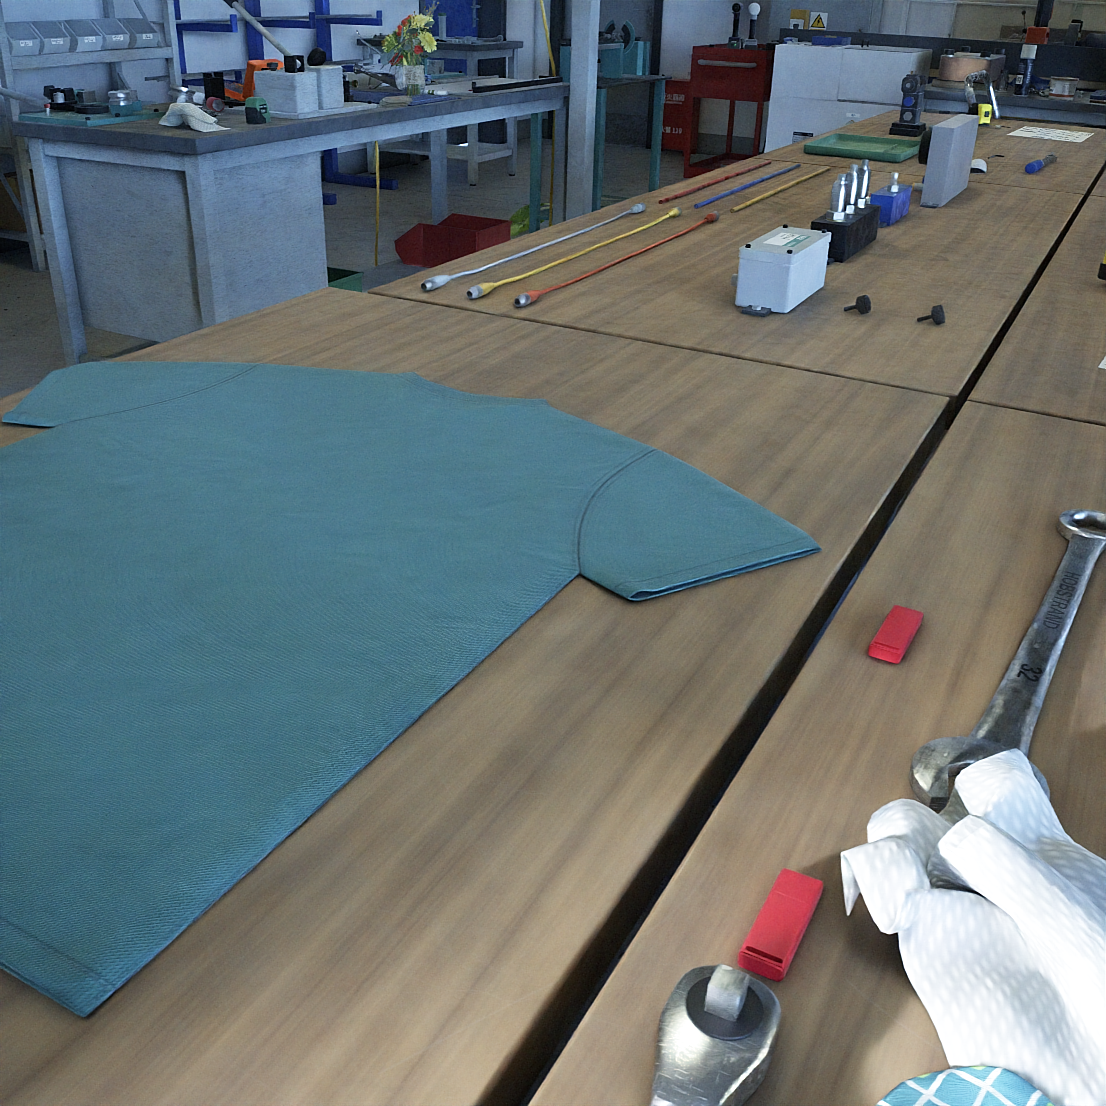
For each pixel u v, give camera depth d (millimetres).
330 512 836
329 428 988
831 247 1644
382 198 6646
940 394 1135
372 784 566
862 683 658
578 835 536
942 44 5846
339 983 453
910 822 502
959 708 637
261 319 1305
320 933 477
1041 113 5066
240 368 1129
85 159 2955
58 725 594
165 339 3145
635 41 5281
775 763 589
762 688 659
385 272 4271
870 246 1757
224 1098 404
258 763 571
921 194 2221
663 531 821
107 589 725
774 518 843
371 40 6984
